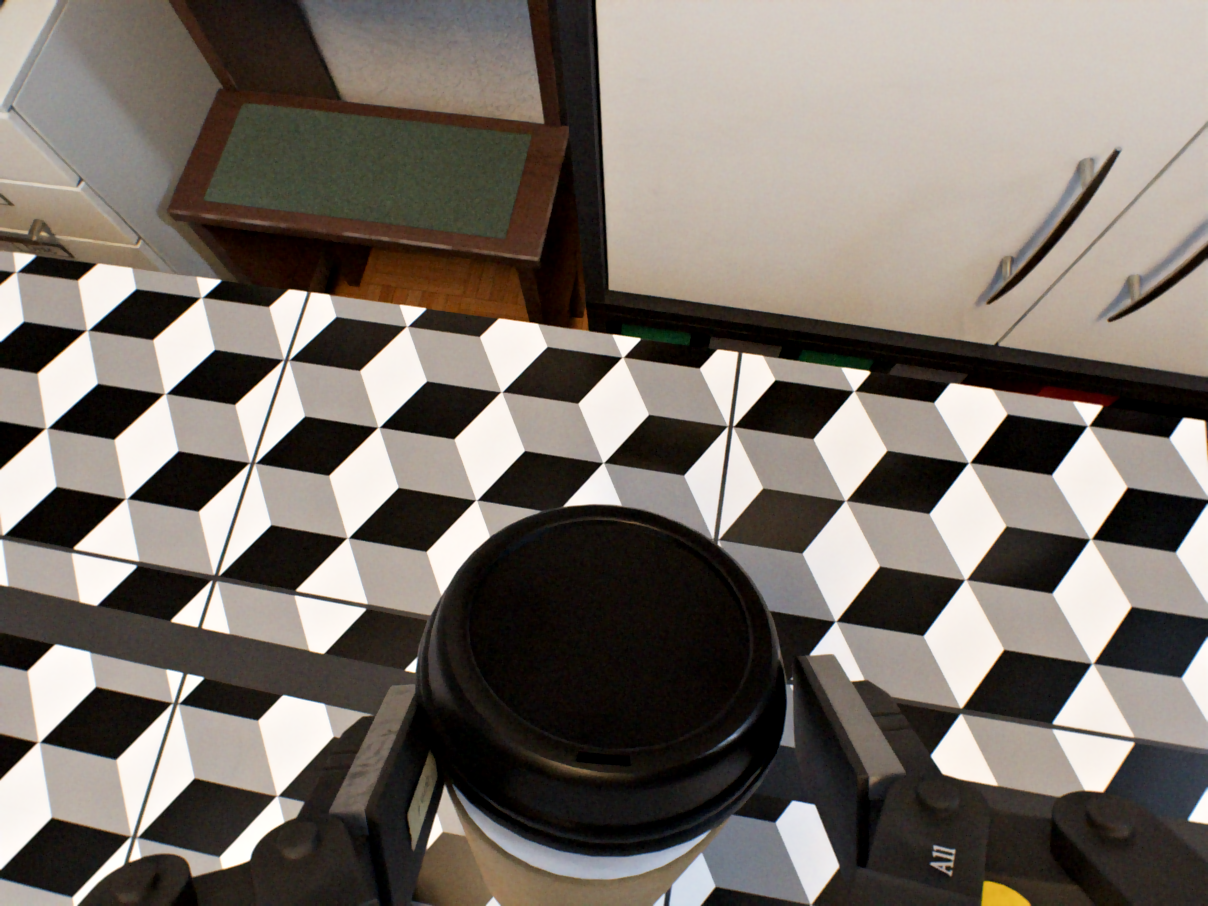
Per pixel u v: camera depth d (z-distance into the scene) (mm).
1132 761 374
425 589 415
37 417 457
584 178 607
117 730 397
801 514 421
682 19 469
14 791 389
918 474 425
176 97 866
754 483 427
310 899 90
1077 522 413
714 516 422
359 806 108
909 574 408
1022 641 395
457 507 429
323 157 861
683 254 704
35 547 431
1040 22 426
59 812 385
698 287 752
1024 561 408
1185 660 389
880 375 445
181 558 426
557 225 931
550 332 462
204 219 850
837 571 410
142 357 467
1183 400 754
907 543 413
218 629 412
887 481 425
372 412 449
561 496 429
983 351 753
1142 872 83
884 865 88
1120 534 410
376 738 124
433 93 1125
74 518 436
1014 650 394
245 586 419
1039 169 528
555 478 432
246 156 866
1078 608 399
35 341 474
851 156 551
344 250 1235
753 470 430
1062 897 89
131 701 402
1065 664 390
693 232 670
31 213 816
